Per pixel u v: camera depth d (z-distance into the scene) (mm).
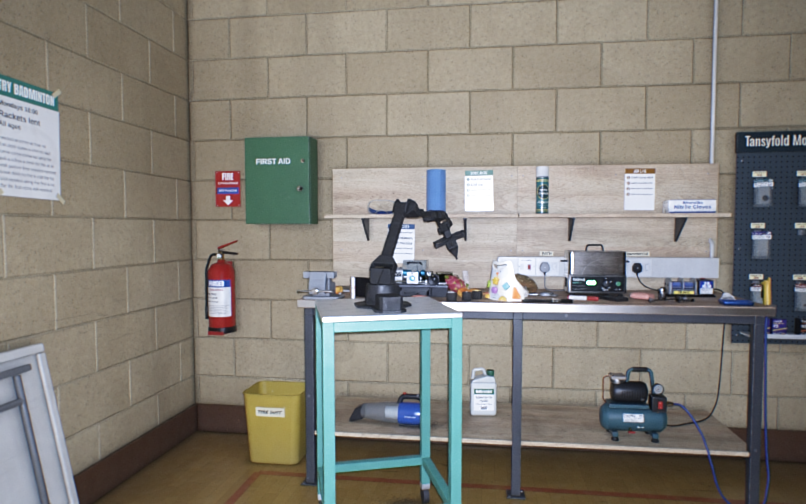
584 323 2961
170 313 3035
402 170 3033
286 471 2738
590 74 2892
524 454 2942
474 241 2999
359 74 3060
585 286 2636
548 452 2967
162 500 2443
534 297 2593
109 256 2540
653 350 2920
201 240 3240
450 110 3002
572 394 2989
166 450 2966
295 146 2975
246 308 3222
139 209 2757
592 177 2896
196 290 3260
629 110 2874
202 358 3277
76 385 2340
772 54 2766
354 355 3146
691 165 2825
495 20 2945
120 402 2622
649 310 2314
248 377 3247
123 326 2642
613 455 2923
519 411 2449
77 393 2346
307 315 2563
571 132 2923
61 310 2255
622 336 2937
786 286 2787
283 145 2984
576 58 2897
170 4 3013
